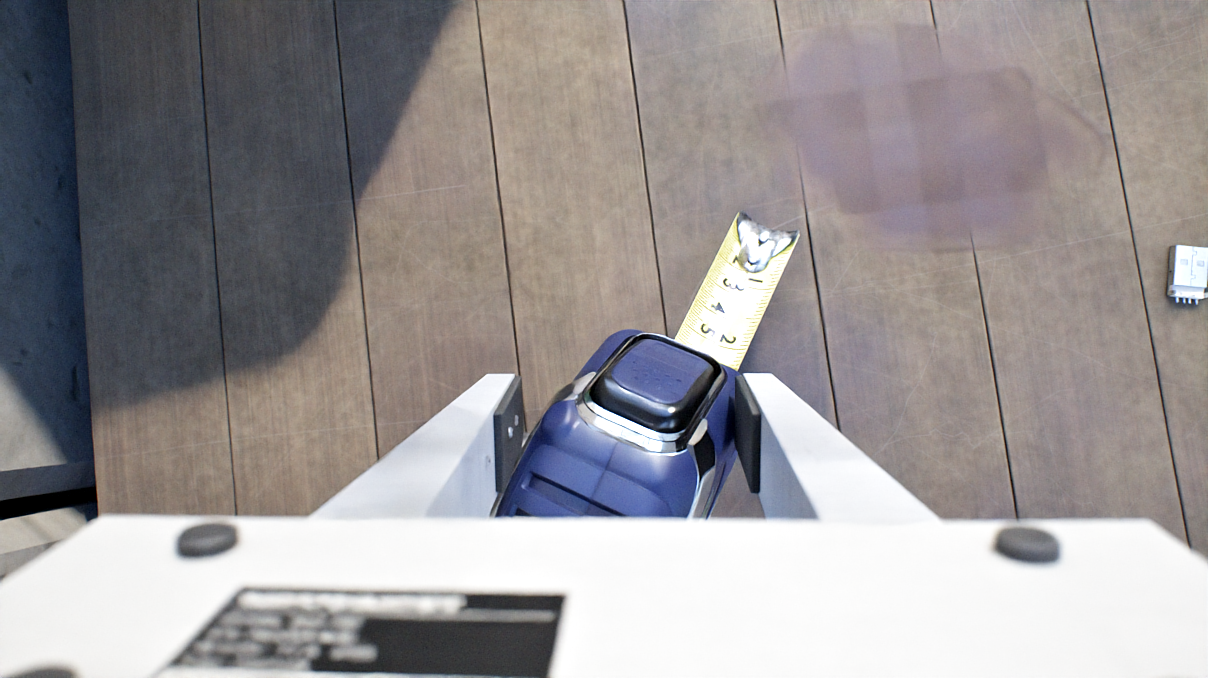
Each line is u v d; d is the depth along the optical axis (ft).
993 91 1.087
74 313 1.272
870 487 0.438
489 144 1.145
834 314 1.084
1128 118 1.072
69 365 1.247
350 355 1.137
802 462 0.477
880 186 1.090
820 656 0.213
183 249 1.172
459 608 0.237
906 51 1.102
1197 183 1.057
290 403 1.139
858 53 1.108
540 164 1.137
